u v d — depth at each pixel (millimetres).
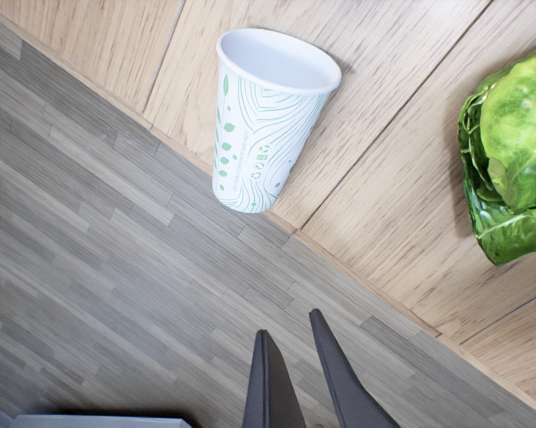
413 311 375
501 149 217
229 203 319
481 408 1378
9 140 1514
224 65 253
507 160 218
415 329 1315
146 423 1939
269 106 250
